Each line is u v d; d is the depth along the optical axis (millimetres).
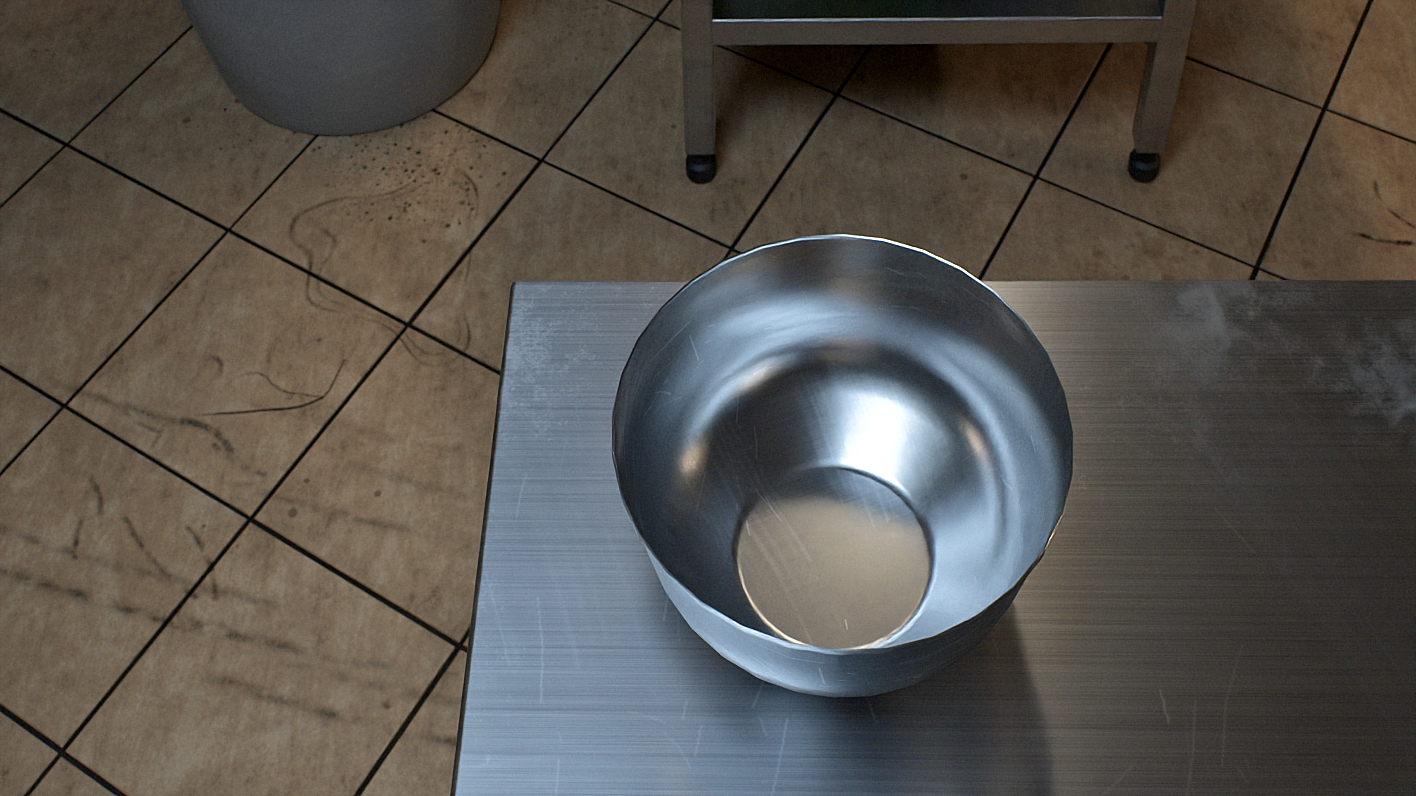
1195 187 2190
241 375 2041
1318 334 844
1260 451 801
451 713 1752
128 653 1807
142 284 2138
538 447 814
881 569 763
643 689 732
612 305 869
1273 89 2304
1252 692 723
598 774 708
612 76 2355
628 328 859
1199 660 733
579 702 729
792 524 779
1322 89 2297
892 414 797
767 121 2290
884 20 2038
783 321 793
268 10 2111
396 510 1912
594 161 2251
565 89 2341
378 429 1984
